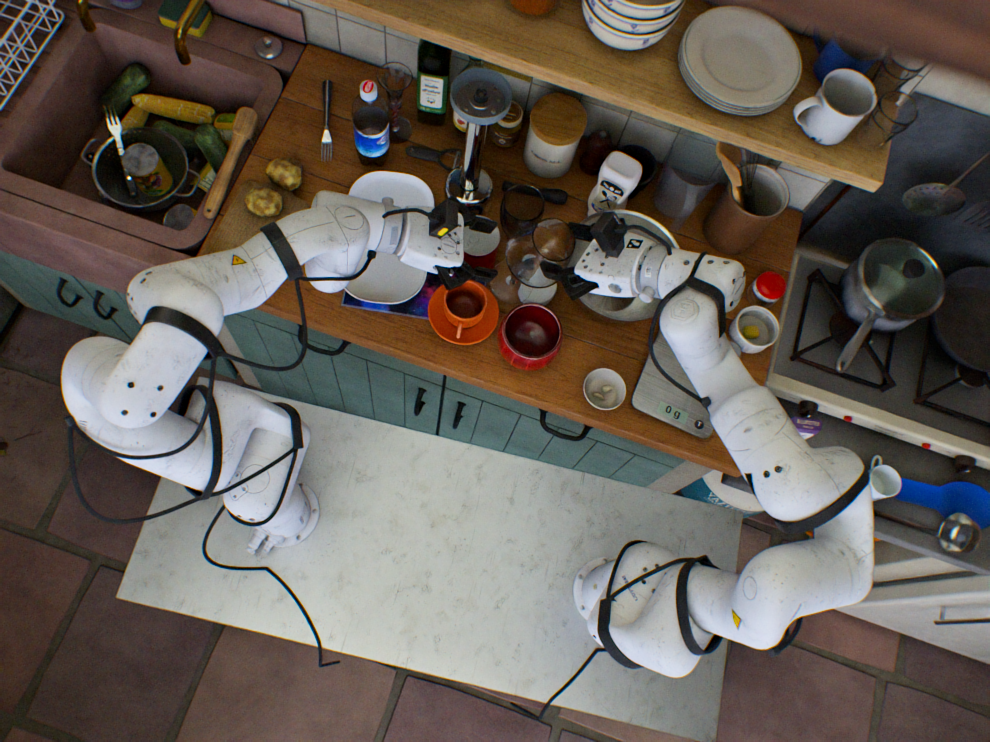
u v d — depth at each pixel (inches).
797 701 89.62
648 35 47.40
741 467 38.40
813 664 91.08
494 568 57.88
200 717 83.49
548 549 58.69
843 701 90.05
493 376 61.15
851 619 93.16
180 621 86.31
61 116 68.28
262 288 42.15
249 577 56.11
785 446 36.99
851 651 91.98
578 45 50.50
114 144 69.24
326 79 68.51
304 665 86.06
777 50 50.18
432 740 84.84
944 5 5.22
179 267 39.92
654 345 62.48
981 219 58.58
